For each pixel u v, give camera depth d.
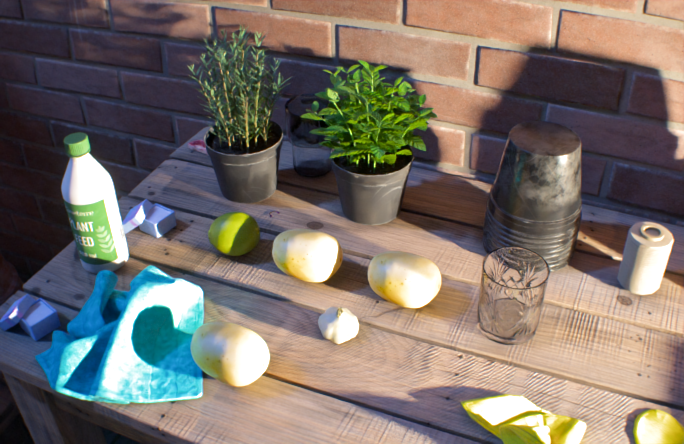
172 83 1.353
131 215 1.085
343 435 0.798
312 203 1.151
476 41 1.077
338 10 1.137
